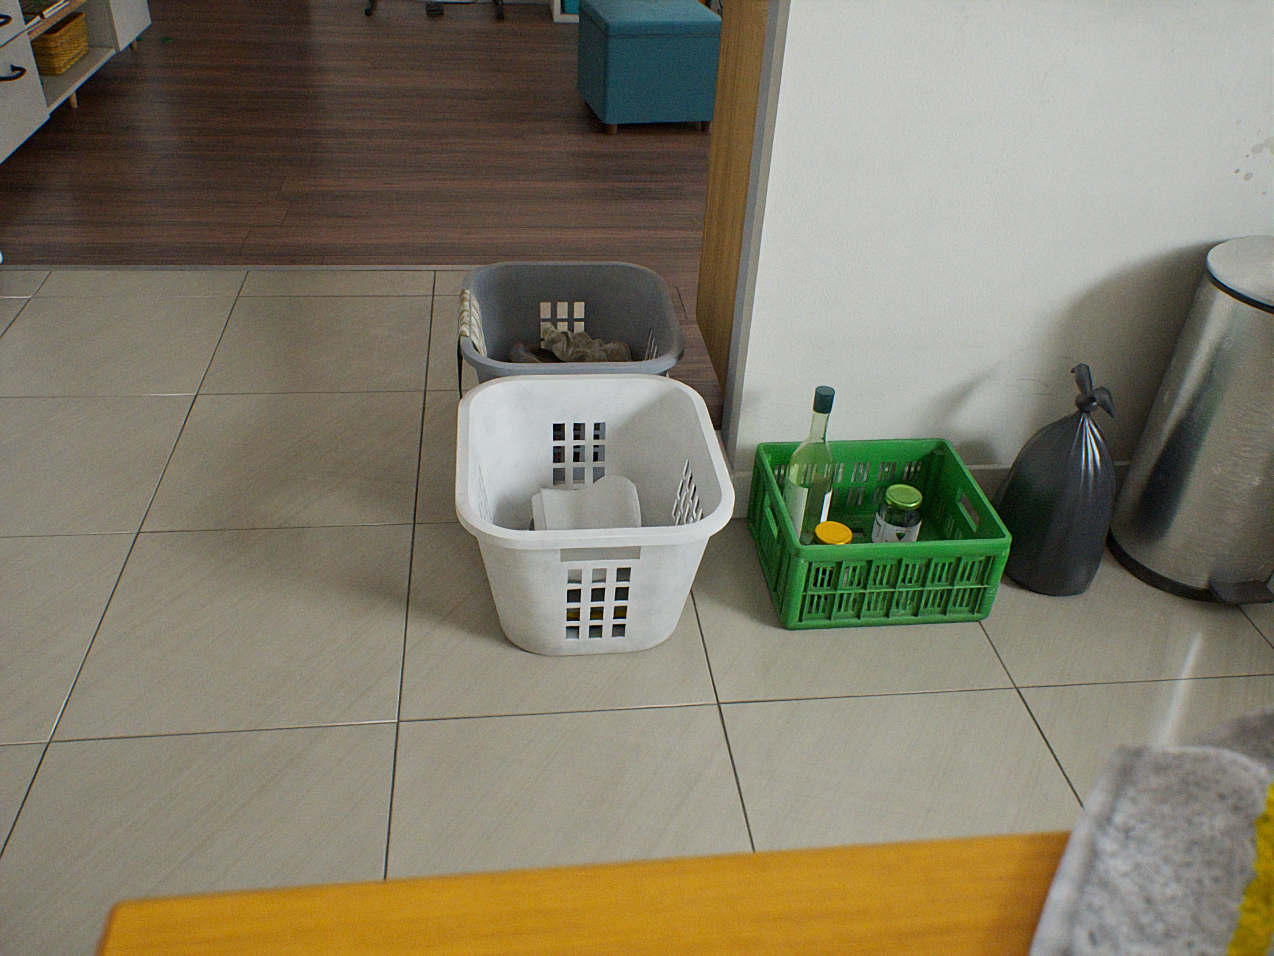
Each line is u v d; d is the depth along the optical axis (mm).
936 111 1545
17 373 2197
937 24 1475
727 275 1965
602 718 1513
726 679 1587
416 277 2670
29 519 1813
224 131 3499
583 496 1745
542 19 5051
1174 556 1772
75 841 1310
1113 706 1583
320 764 1423
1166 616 1757
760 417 1812
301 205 3016
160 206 2956
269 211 2968
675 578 1523
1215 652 1692
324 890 272
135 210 2924
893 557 1606
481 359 1791
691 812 1390
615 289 2155
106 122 3509
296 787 1391
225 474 1946
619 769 1441
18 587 1675
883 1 1449
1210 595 1779
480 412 1710
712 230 2090
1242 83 1577
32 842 1306
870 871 284
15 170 3117
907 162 1583
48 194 2983
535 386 1748
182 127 3509
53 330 2352
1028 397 1855
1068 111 1569
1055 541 1709
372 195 3106
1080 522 1683
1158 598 1793
